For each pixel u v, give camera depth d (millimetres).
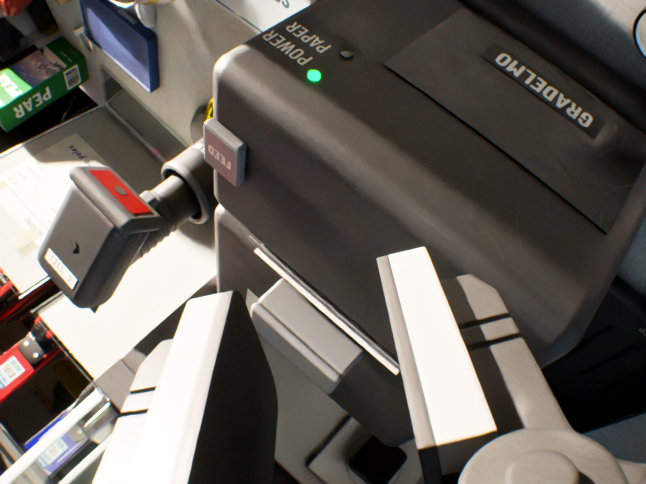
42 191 522
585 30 203
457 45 188
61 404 6109
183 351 64
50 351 990
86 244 357
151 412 55
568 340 140
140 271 518
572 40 210
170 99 500
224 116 182
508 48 192
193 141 489
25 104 554
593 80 194
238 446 60
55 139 564
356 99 167
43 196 519
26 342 985
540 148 169
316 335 224
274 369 494
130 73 500
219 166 197
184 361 62
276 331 224
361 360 236
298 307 229
